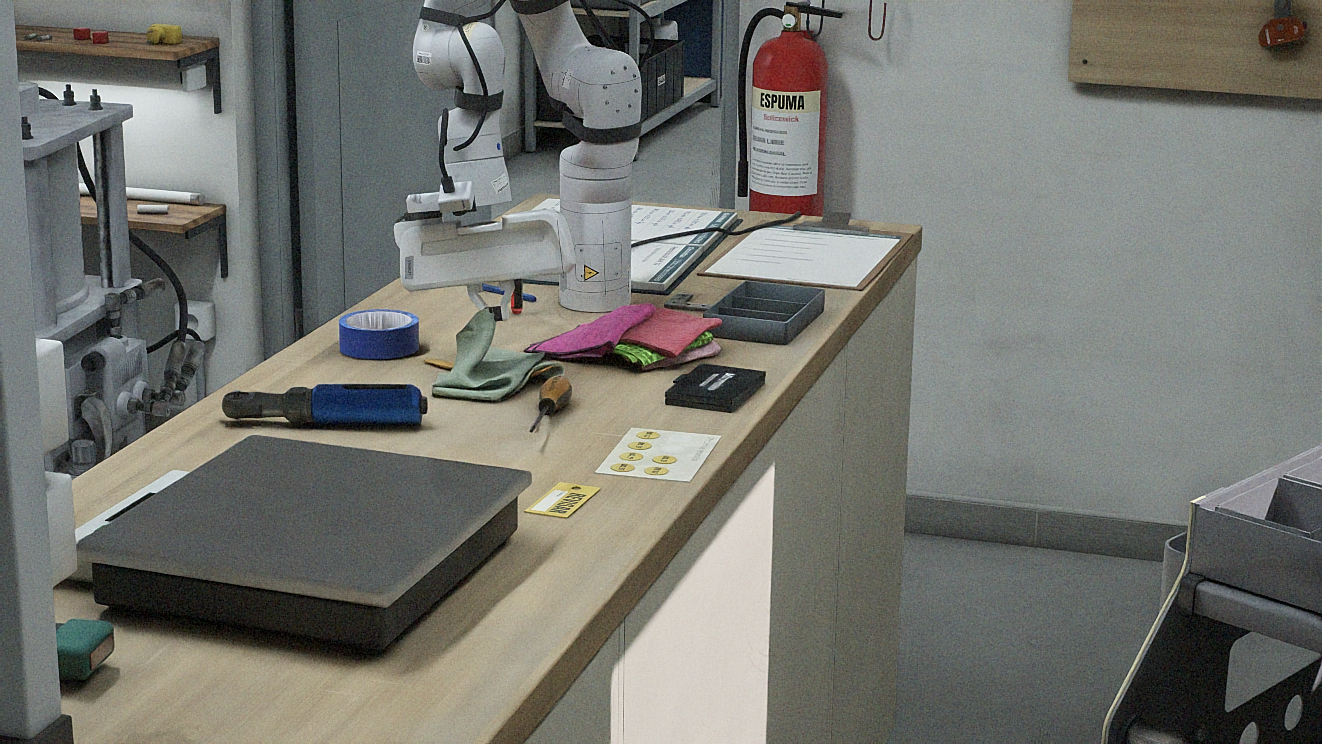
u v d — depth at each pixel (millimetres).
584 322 2912
